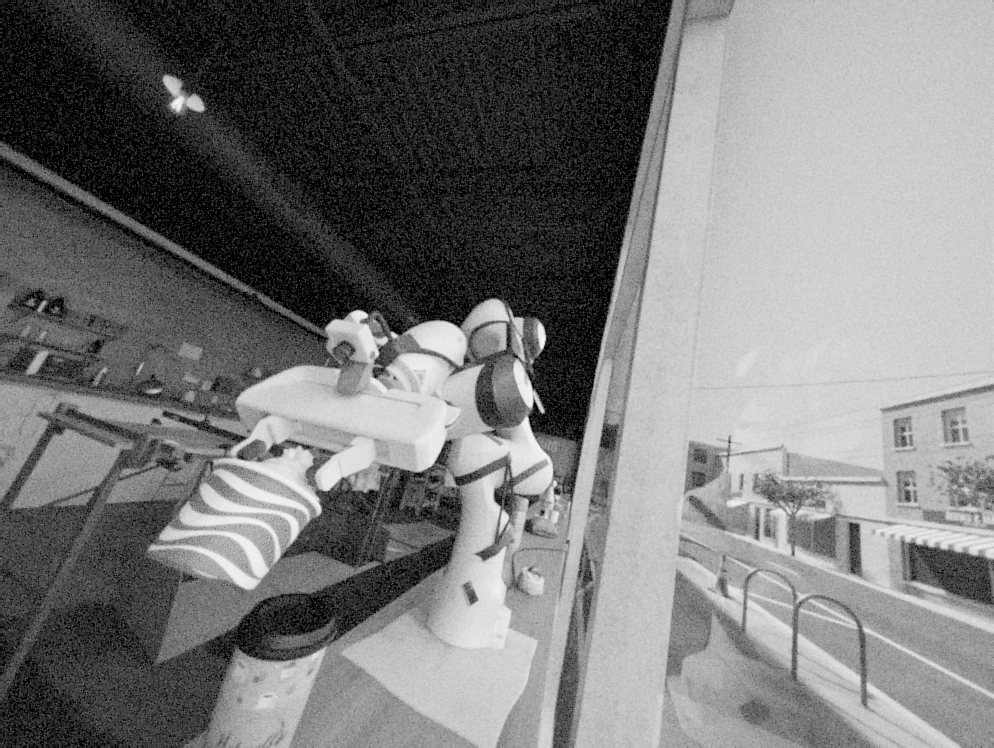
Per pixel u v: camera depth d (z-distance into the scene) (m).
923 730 2.796
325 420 0.263
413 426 0.262
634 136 2.531
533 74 2.312
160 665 1.534
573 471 11.748
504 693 0.473
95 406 2.872
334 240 3.602
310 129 3.225
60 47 2.506
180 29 2.623
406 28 1.851
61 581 1.248
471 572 0.596
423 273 5.525
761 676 3.014
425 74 2.492
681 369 0.388
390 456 0.259
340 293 7.398
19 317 3.673
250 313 6.073
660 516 0.347
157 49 2.062
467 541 0.616
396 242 4.784
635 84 2.218
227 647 1.742
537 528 1.621
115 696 1.341
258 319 6.233
